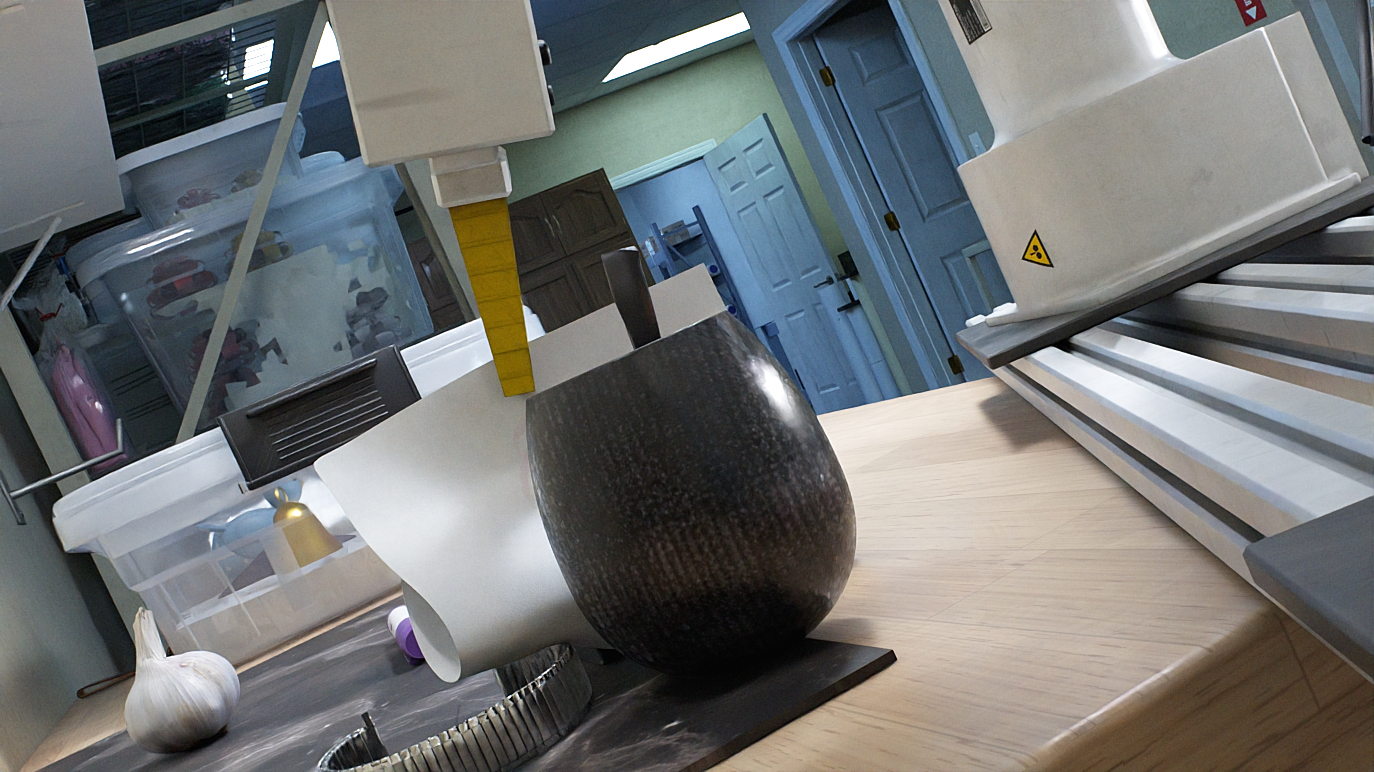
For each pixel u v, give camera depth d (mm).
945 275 6821
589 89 9106
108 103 3059
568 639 421
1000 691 293
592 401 370
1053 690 280
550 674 405
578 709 410
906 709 308
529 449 391
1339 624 154
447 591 413
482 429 476
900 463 646
